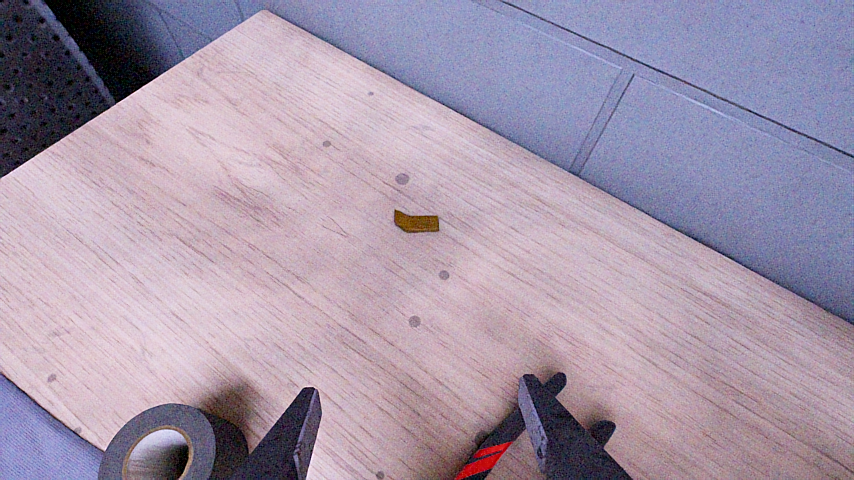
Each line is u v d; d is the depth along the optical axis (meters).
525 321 0.282
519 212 0.323
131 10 0.641
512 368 0.267
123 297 0.280
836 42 0.194
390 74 0.393
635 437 0.250
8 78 0.454
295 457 0.113
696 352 0.276
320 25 0.402
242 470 0.108
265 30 0.414
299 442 0.117
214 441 0.197
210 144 0.344
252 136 0.349
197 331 0.271
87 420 0.244
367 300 0.285
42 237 0.298
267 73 0.385
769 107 0.228
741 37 0.213
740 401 0.262
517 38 0.289
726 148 0.258
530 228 0.317
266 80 0.381
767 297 0.297
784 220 0.269
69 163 0.330
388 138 0.353
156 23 0.621
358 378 0.260
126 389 0.253
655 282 0.299
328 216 0.315
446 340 0.274
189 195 0.320
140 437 0.197
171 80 0.377
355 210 0.319
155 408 0.203
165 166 0.332
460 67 0.337
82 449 0.236
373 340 0.272
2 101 0.462
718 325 0.285
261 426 0.246
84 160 0.332
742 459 0.247
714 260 0.309
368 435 0.246
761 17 0.203
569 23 0.260
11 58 0.447
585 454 0.108
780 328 0.286
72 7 0.793
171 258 0.294
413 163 0.342
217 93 0.371
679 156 0.280
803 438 0.253
